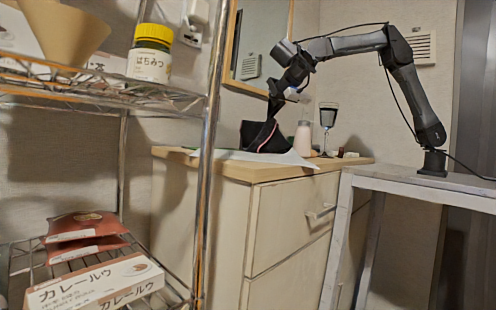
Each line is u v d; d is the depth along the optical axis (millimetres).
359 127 1168
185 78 684
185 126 699
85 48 228
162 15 603
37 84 305
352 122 1194
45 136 425
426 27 961
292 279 497
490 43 916
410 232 966
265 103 986
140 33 295
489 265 883
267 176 403
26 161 404
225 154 534
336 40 629
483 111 920
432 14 946
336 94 1260
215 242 434
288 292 490
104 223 381
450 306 953
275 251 428
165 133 649
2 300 237
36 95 164
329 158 799
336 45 628
